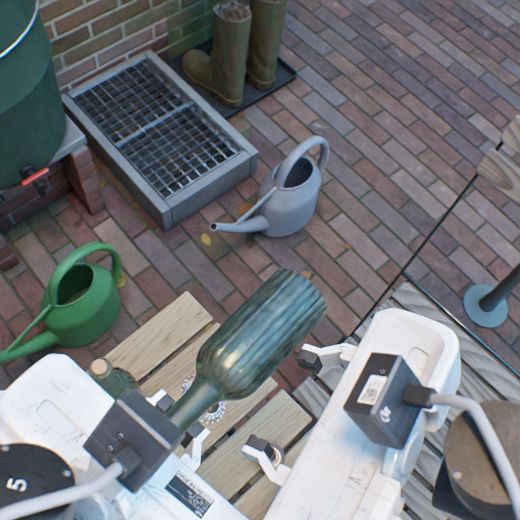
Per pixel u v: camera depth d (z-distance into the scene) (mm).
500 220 1815
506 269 1734
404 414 334
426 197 1833
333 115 1961
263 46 1813
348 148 1900
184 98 1830
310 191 1610
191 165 1692
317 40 2126
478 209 1828
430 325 426
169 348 823
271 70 1909
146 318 1583
